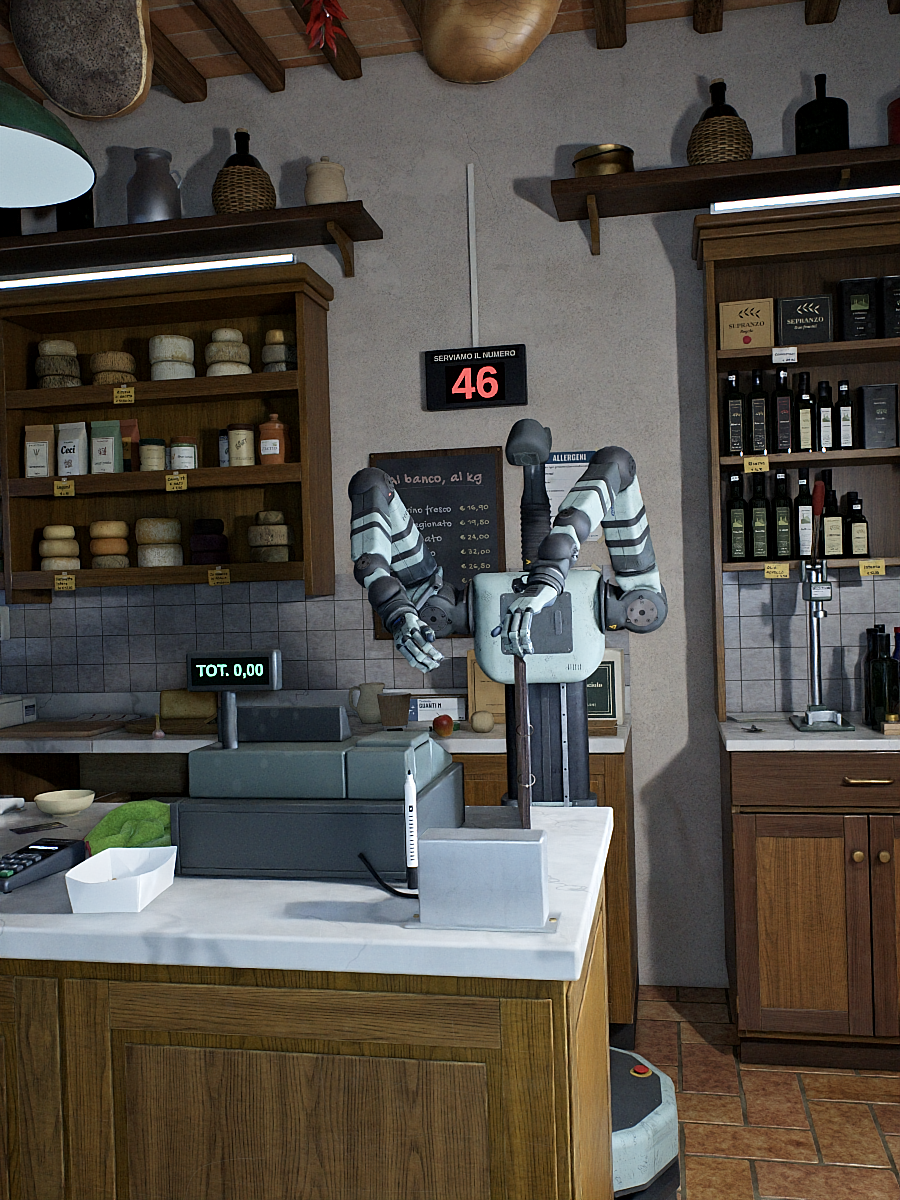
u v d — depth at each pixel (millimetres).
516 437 2155
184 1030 1310
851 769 2818
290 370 3488
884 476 3366
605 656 3240
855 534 3196
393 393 3677
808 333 3241
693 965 3514
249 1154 1297
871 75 3365
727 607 3464
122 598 3875
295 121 3729
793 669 3428
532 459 2178
